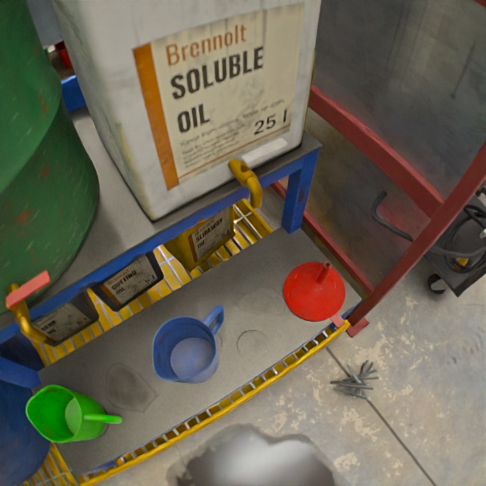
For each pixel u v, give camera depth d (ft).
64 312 2.590
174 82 1.120
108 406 2.138
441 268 3.276
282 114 1.613
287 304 2.481
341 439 2.946
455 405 3.013
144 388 2.213
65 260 1.564
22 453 2.041
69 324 2.769
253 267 2.652
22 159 1.060
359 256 2.808
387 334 3.455
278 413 3.100
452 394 3.078
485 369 3.174
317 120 2.333
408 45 1.335
